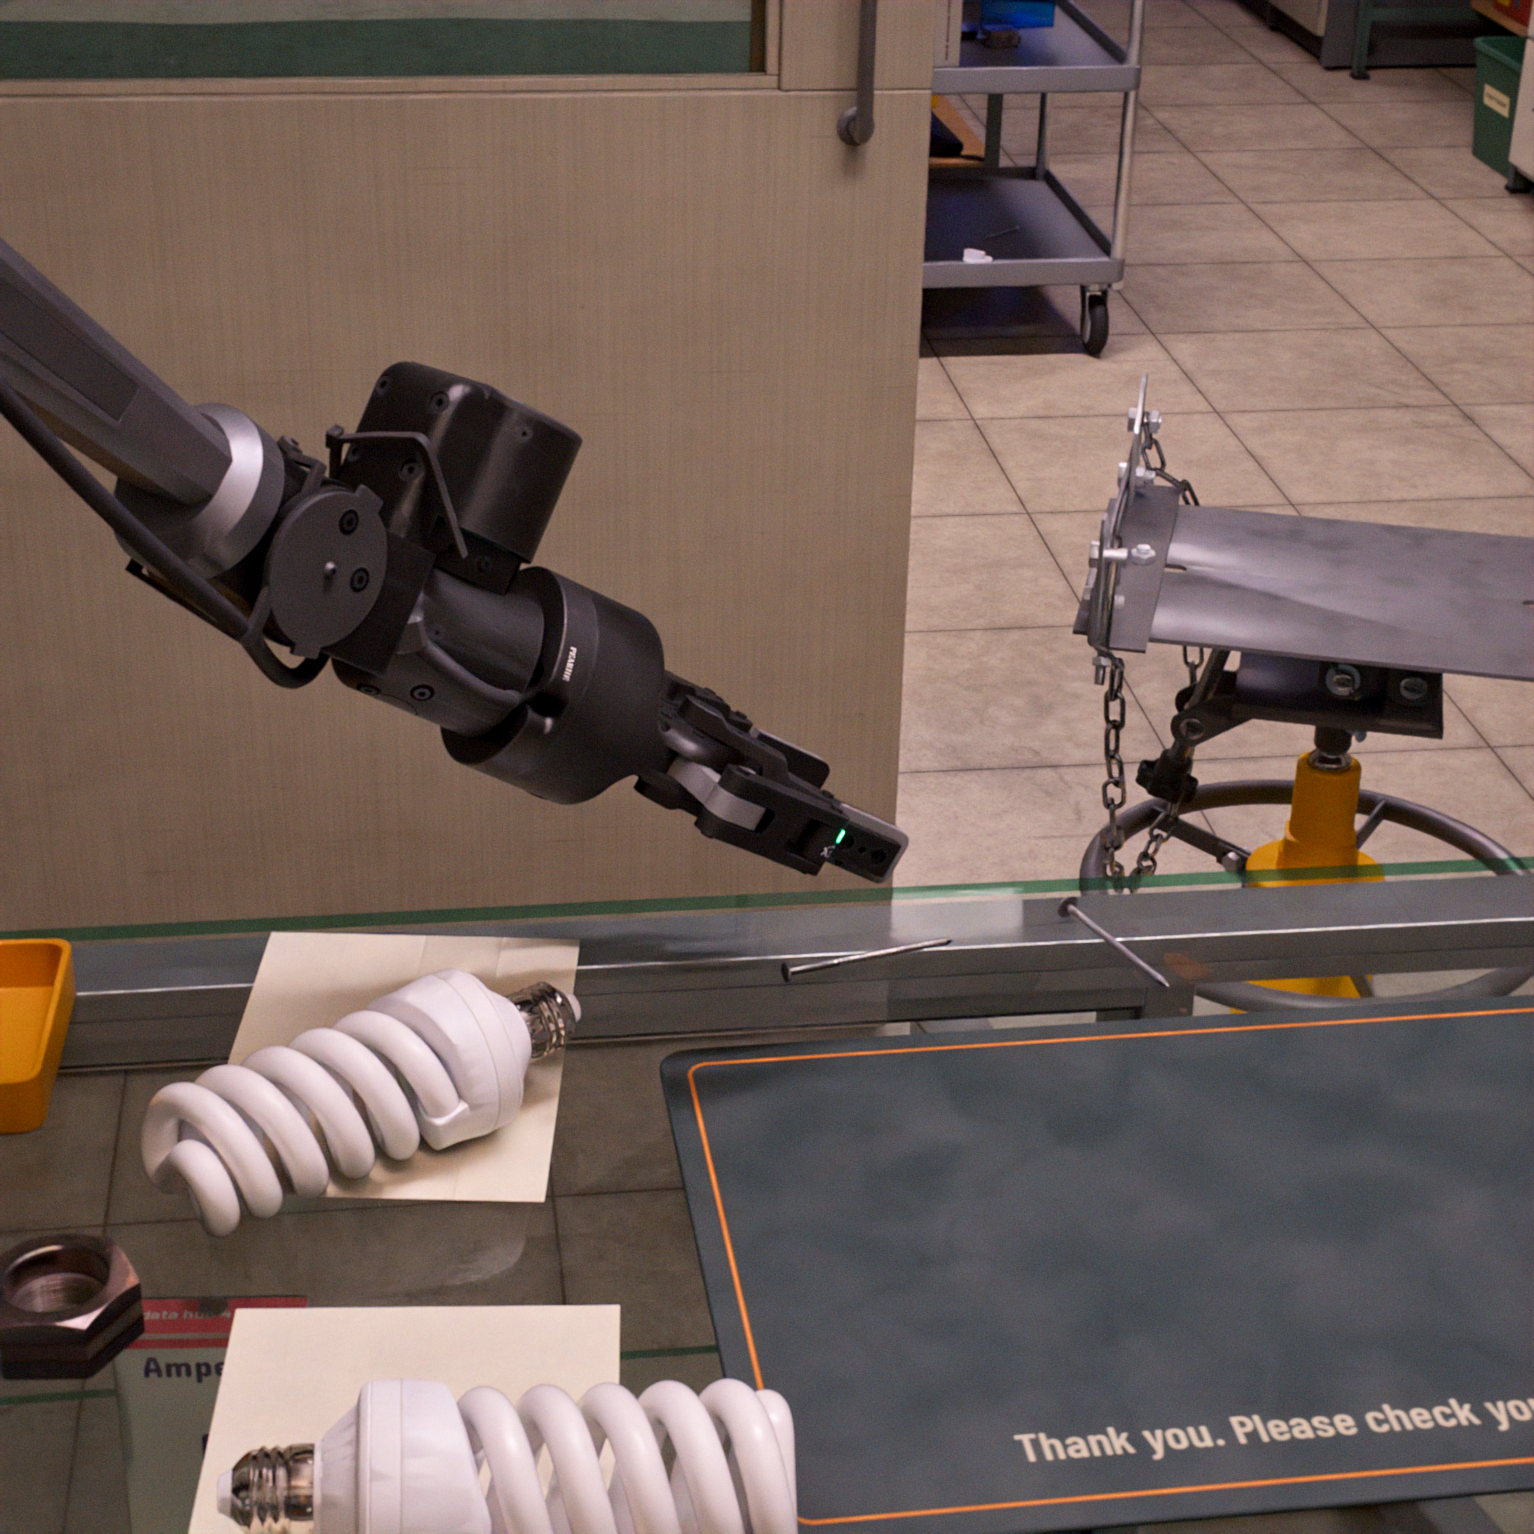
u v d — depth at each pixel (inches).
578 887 102.93
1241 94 249.17
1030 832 123.16
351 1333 35.03
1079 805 125.56
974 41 182.84
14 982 42.01
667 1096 39.80
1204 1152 38.79
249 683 97.35
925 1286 35.97
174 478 31.67
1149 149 231.21
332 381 92.67
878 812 103.14
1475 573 75.17
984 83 172.54
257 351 91.85
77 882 100.09
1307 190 220.49
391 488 35.13
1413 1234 37.19
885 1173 38.19
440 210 90.47
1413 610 72.85
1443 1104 40.00
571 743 36.89
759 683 100.00
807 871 38.19
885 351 94.75
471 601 36.14
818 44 89.60
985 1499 32.42
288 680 34.34
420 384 35.35
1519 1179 38.38
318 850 100.78
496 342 92.79
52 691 96.52
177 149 88.46
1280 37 270.52
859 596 98.91
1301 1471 32.97
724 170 91.10
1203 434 169.68
